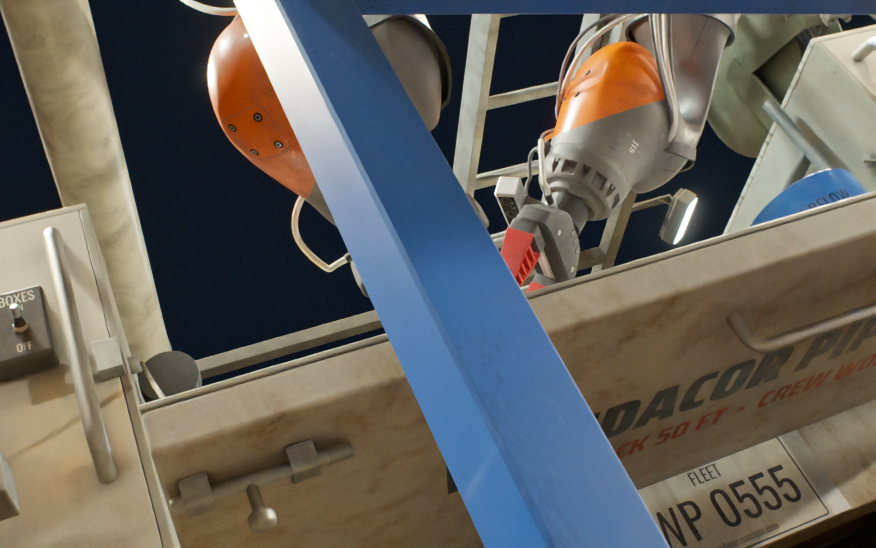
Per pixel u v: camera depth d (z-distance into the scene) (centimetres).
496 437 27.8
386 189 33.6
